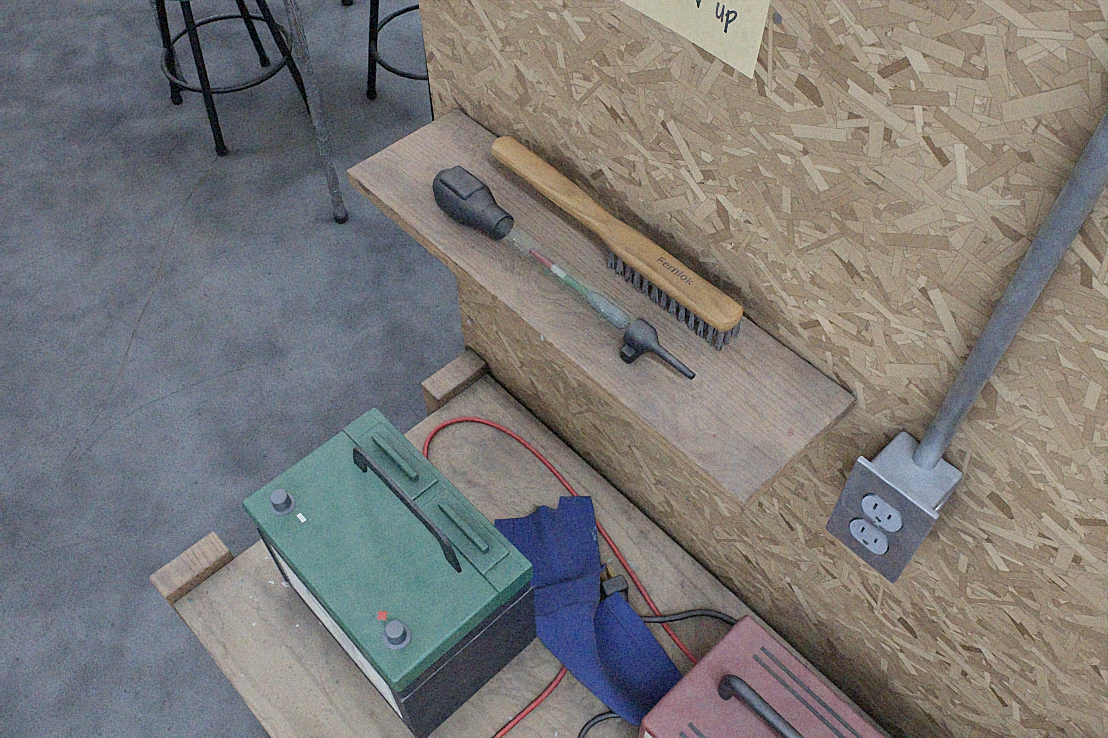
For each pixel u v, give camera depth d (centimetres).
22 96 258.0
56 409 197.2
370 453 101.6
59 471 188.3
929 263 63.2
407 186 91.2
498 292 83.2
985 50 51.8
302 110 253.9
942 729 96.6
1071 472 64.3
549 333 80.5
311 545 95.8
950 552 79.1
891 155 60.5
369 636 90.2
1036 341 60.3
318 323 210.4
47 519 182.1
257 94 258.0
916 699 97.1
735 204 74.5
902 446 73.4
